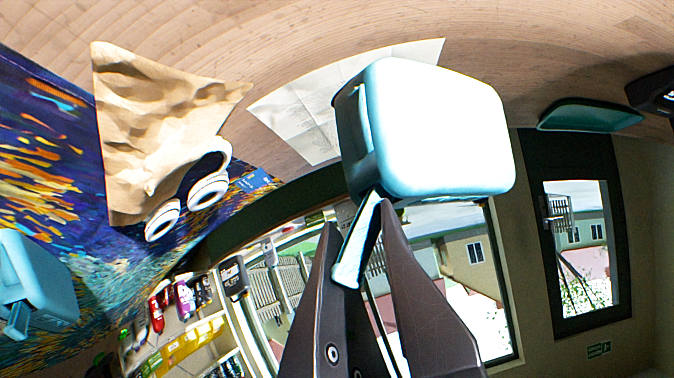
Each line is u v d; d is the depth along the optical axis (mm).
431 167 92
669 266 2158
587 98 291
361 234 92
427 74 71
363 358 111
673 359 2515
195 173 106
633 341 2621
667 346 2547
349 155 84
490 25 95
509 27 100
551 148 1705
